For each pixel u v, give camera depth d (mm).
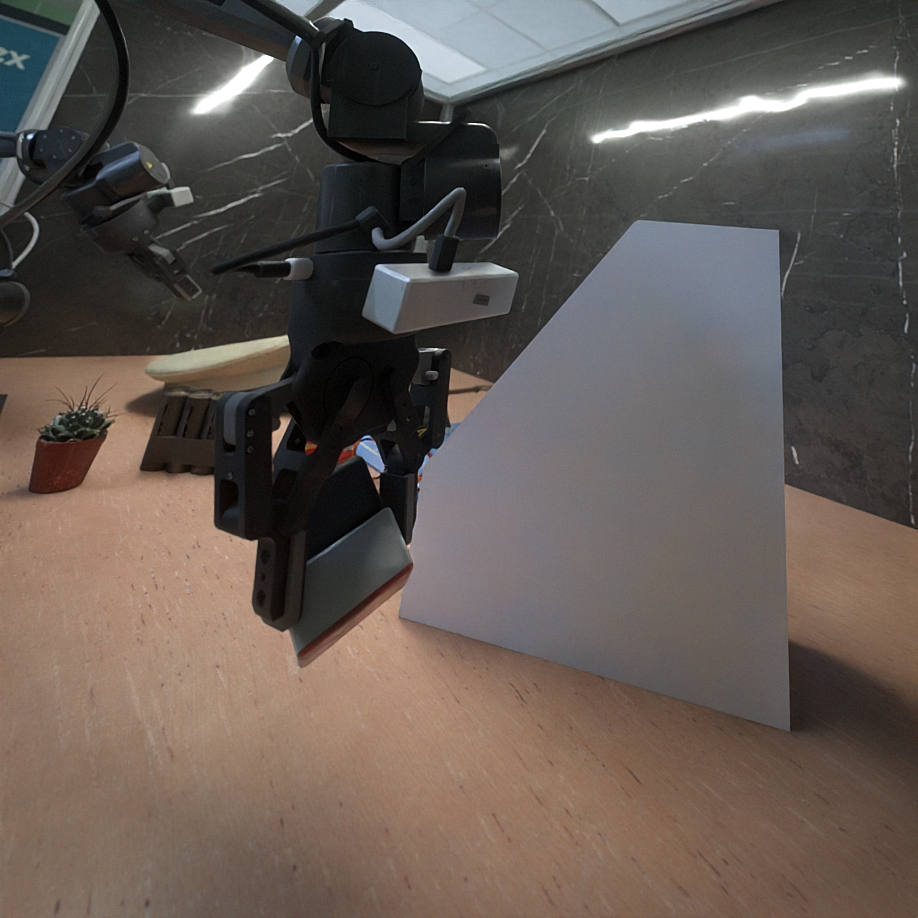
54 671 284
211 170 1238
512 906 200
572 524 357
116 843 207
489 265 289
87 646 304
